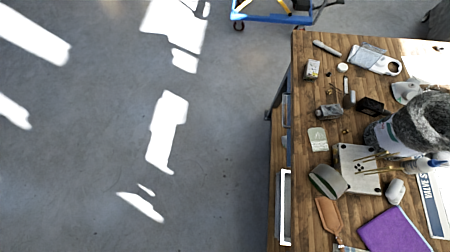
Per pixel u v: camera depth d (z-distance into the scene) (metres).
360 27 2.036
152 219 1.363
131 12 2.135
